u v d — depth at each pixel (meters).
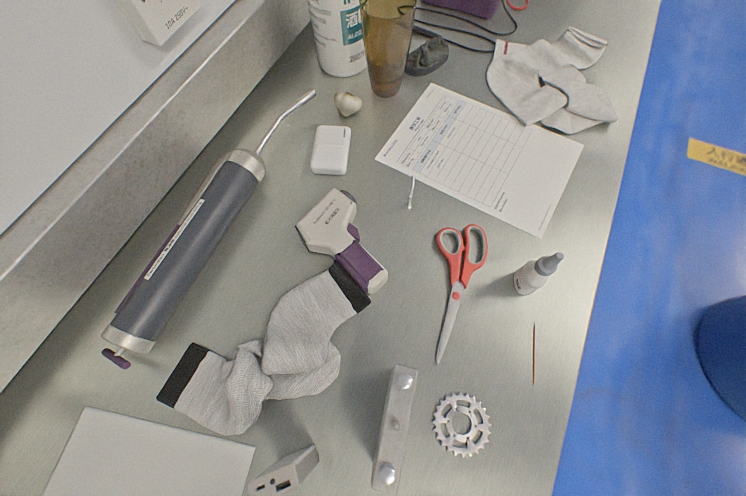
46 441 0.400
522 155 0.554
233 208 0.481
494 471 0.381
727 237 1.416
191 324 0.452
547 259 0.388
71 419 0.409
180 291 0.437
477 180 0.536
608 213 0.509
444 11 0.704
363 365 0.428
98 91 0.394
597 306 1.308
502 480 0.378
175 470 0.385
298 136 0.577
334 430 0.400
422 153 0.558
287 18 0.587
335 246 0.453
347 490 0.376
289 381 0.414
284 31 0.593
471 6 0.682
